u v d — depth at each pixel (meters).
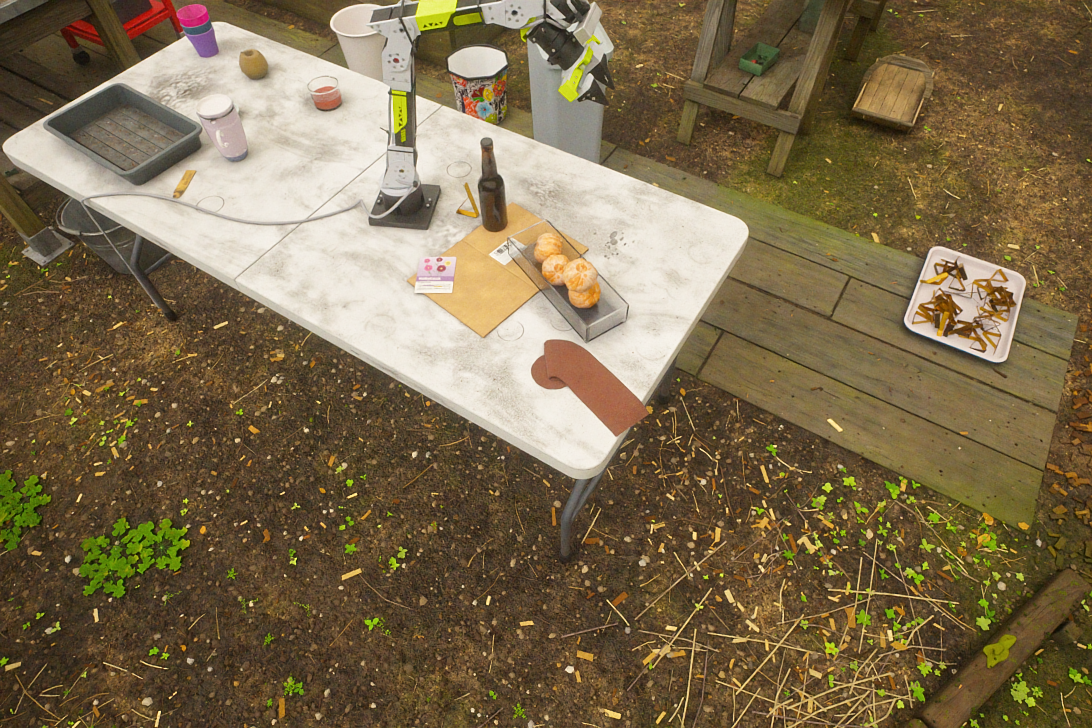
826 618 1.764
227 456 2.079
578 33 1.211
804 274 2.475
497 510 1.959
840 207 2.679
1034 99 3.075
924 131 2.946
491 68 3.006
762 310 2.378
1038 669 1.686
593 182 1.672
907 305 2.381
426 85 3.225
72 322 2.403
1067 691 1.655
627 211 1.609
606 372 1.334
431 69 3.311
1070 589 1.735
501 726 1.635
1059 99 3.073
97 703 1.678
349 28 3.198
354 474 2.032
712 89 2.675
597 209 1.614
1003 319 2.324
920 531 1.895
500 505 1.968
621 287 1.468
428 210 1.598
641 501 1.969
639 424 2.119
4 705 1.679
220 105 1.649
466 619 1.783
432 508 1.965
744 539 1.892
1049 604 1.714
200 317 2.407
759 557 1.863
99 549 1.910
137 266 2.186
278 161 1.741
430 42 3.240
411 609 1.798
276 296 1.469
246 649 1.747
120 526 1.940
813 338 2.302
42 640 1.769
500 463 2.048
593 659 1.719
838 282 2.449
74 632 1.779
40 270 2.555
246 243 1.567
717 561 1.860
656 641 1.741
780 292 2.427
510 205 1.620
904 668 1.692
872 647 1.720
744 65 2.702
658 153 2.900
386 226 1.589
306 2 3.520
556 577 1.843
